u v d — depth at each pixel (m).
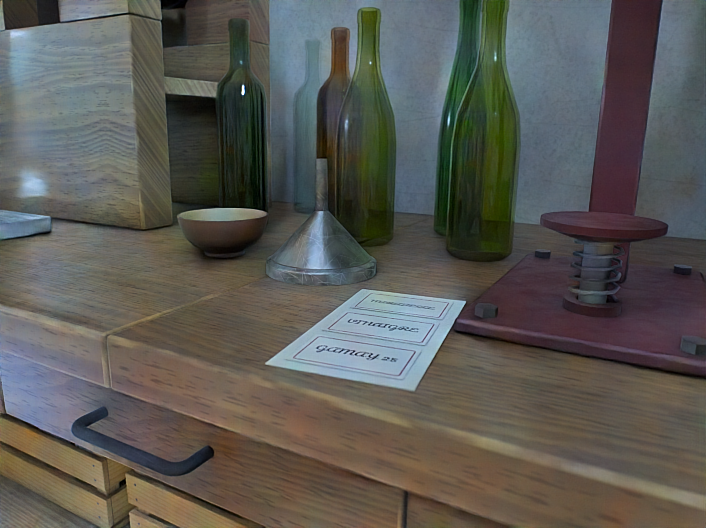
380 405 0.311
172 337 0.407
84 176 0.857
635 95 0.490
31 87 0.877
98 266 0.608
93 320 0.439
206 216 0.710
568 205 0.911
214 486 0.428
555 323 0.413
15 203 0.961
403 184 1.045
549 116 0.898
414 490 0.302
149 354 0.387
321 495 0.376
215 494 0.429
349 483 0.362
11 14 0.887
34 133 0.897
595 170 0.518
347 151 1.088
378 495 0.353
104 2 0.764
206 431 0.419
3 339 0.479
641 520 0.246
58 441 0.866
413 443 0.297
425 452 0.294
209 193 1.084
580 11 0.846
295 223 0.904
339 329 0.423
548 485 0.264
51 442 0.872
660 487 0.242
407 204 1.049
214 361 0.366
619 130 0.502
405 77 1.001
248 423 0.354
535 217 0.940
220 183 1.065
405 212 1.043
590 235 0.396
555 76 0.882
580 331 0.397
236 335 0.413
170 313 0.459
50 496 0.908
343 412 0.315
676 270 0.567
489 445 0.276
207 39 1.012
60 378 0.501
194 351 0.382
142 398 0.401
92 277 0.564
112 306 0.474
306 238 0.570
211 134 1.052
